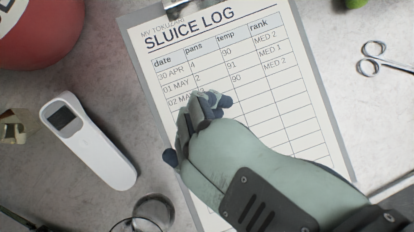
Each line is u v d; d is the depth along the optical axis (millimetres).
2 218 292
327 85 288
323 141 286
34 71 284
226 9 278
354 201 84
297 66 282
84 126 248
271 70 282
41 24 214
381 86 289
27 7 190
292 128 285
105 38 283
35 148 288
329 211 84
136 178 291
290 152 287
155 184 292
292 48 281
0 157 288
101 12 281
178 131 154
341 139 288
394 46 287
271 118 285
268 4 278
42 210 292
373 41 286
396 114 290
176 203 293
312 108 285
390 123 291
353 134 291
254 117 284
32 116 283
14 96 285
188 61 281
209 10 278
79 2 263
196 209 289
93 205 292
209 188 115
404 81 289
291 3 280
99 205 292
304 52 281
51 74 284
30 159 289
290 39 280
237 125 112
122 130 288
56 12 225
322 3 283
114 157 261
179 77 281
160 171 291
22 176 290
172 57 280
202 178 117
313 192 88
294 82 283
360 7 269
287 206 88
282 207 89
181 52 280
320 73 287
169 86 282
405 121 291
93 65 284
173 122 284
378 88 289
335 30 285
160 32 279
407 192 1215
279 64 282
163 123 284
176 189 292
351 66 287
